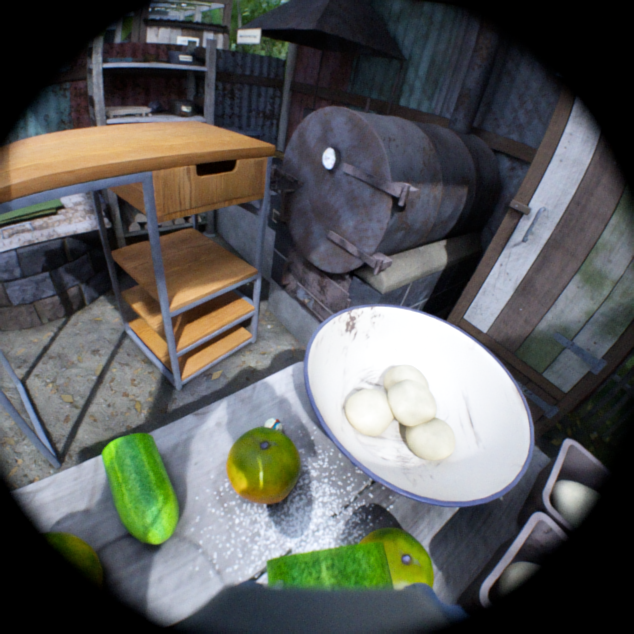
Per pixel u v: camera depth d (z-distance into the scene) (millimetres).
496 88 1364
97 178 660
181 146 858
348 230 1108
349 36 1334
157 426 1192
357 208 1044
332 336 427
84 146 755
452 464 354
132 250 1295
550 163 845
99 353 1408
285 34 1779
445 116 1620
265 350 1612
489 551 302
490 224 1631
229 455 310
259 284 1402
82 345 1423
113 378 1320
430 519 327
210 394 1353
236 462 296
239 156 950
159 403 1273
